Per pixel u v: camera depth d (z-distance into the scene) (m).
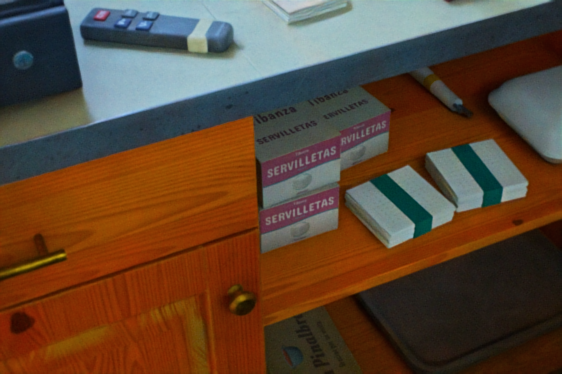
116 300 1.008
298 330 1.651
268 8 1.006
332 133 1.219
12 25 0.800
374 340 1.665
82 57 0.932
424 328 1.658
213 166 0.954
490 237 1.299
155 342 1.079
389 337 1.633
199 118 0.892
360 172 1.413
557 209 1.338
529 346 1.648
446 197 1.362
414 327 1.660
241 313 1.065
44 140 0.829
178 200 0.960
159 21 0.950
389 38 0.952
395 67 0.965
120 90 0.884
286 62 0.919
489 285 1.739
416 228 1.283
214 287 1.065
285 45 0.944
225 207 0.996
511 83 1.469
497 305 1.699
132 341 1.062
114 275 0.987
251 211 1.017
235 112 0.907
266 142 1.205
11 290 0.934
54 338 1.001
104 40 0.951
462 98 1.566
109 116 0.850
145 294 1.022
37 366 1.021
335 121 1.380
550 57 1.665
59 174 0.875
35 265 0.872
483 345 1.623
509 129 1.494
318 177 1.243
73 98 0.874
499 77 1.616
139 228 0.960
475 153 1.396
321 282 1.230
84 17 0.997
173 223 0.977
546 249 1.800
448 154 1.396
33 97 0.852
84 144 0.851
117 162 0.896
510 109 1.456
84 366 1.050
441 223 1.313
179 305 1.068
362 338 1.669
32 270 0.874
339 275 1.240
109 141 0.861
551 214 1.332
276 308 1.194
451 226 1.313
